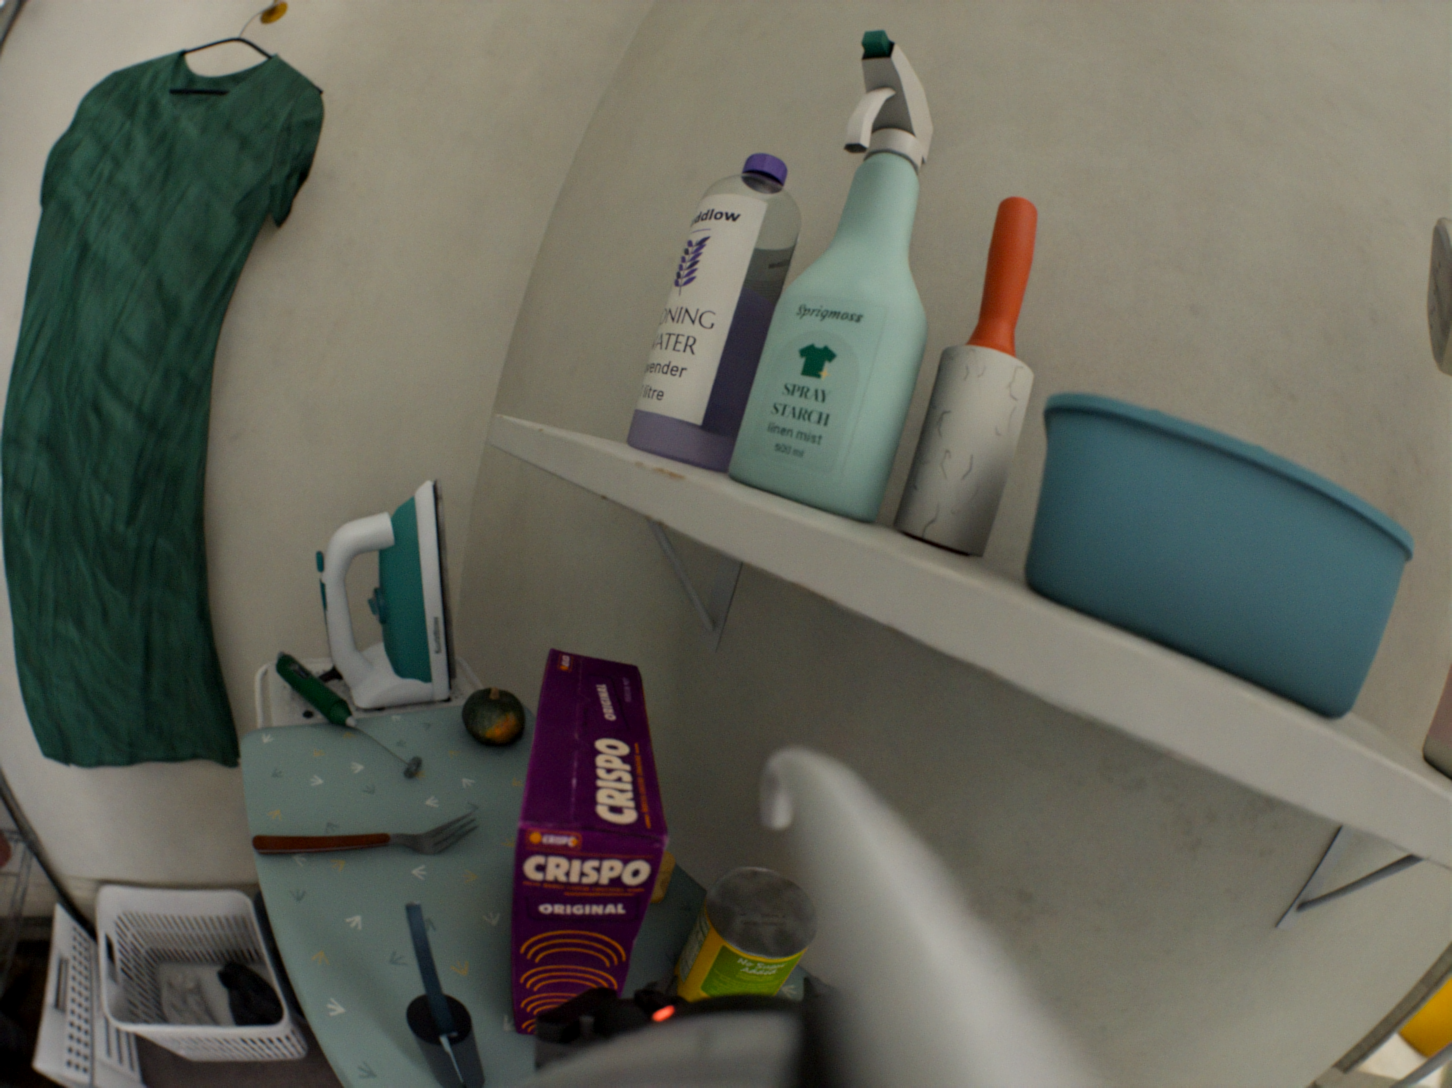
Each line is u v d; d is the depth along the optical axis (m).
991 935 0.251
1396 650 0.089
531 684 0.613
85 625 0.221
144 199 0.152
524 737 0.504
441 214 0.551
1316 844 0.108
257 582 0.506
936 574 0.126
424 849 0.305
